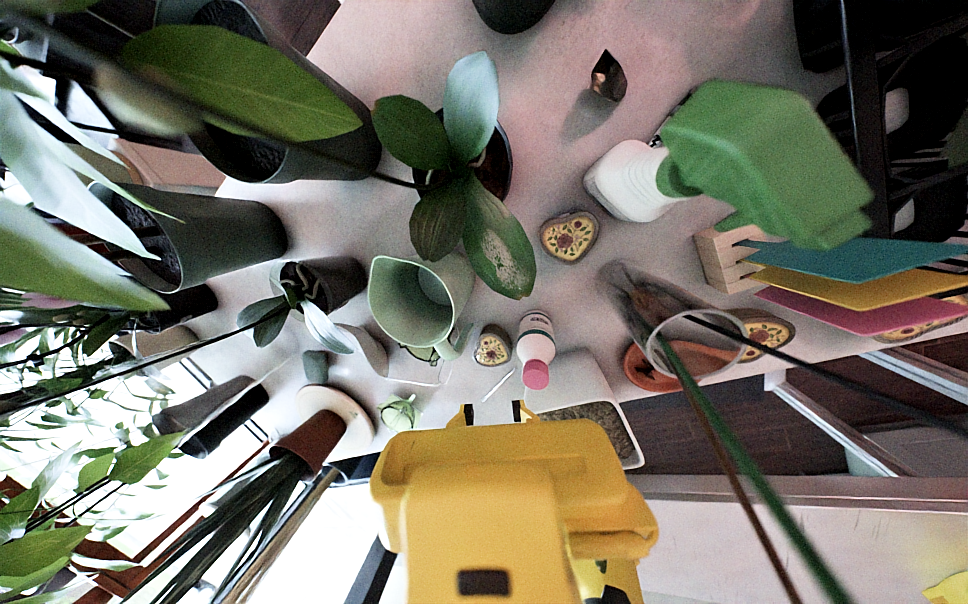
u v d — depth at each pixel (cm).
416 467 18.5
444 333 30.4
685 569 53.1
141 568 78.3
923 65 21.0
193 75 14.5
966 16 16.4
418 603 8.8
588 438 18.9
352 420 61.9
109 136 112.1
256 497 41.3
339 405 60.6
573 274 36.0
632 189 20.7
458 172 22.3
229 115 6.9
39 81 102.6
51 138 15.3
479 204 24.1
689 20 23.5
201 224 33.6
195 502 107.7
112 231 17.3
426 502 9.1
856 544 39.7
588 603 47.2
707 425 15.5
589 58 26.2
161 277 36.8
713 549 48.4
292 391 68.2
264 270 51.5
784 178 9.8
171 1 19.7
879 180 20.4
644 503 15.0
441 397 54.0
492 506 8.8
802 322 31.3
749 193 10.9
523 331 34.0
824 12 20.2
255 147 24.7
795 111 8.9
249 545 43.0
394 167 36.1
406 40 29.5
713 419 10.4
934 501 35.5
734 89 10.0
